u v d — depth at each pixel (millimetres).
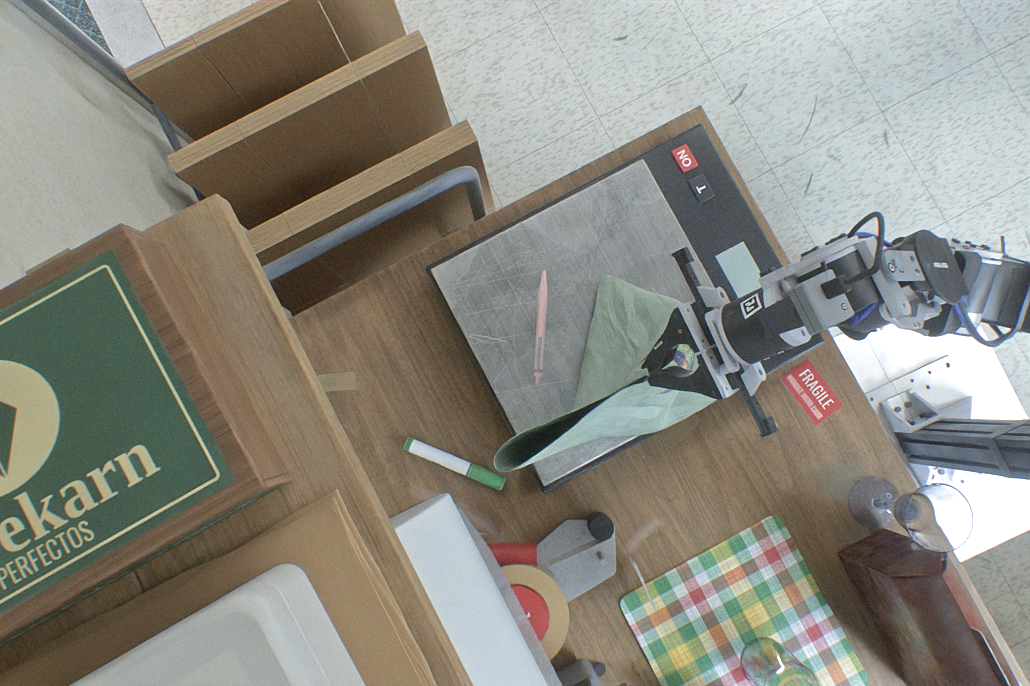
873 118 2062
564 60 2077
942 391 1518
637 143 1134
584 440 969
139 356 416
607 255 1059
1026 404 1995
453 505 634
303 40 1504
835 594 1078
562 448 941
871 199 2043
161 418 413
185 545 457
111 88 1444
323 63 1597
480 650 564
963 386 1518
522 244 1060
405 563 459
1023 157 2052
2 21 1111
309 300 1666
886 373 1531
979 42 2080
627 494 1090
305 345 1109
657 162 1089
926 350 1535
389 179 1362
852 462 1093
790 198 2043
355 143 1566
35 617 405
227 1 2093
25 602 405
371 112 1492
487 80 2073
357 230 1026
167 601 446
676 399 1028
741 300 711
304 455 461
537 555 1078
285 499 459
